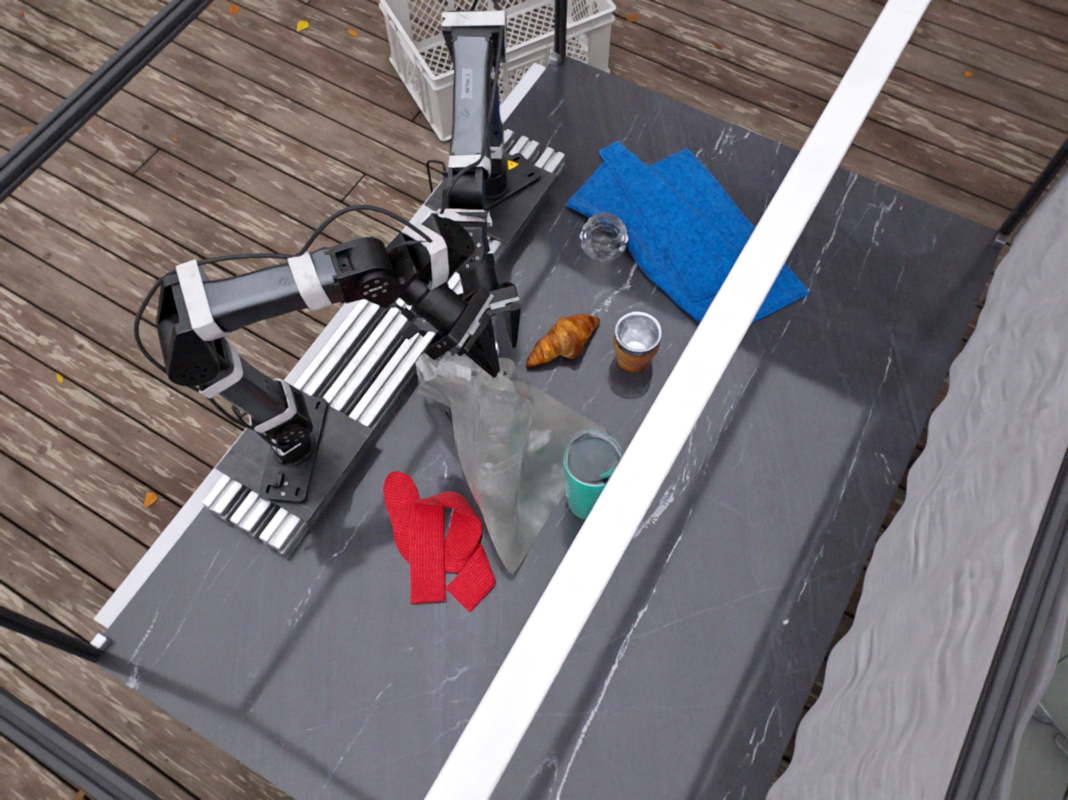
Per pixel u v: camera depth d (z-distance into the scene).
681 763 1.305
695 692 1.348
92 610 2.130
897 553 1.287
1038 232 1.483
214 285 1.081
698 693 1.347
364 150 2.745
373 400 1.532
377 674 1.364
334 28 2.977
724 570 1.430
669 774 1.298
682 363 0.733
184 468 2.288
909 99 2.813
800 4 3.002
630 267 1.688
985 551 0.901
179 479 2.275
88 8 3.024
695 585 1.419
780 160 1.798
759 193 1.762
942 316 1.633
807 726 1.274
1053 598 0.662
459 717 1.335
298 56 2.921
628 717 1.333
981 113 2.784
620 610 1.403
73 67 2.907
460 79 1.293
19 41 2.959
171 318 1.123
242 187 2.687
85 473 2.285
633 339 1.595
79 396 2.382
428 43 2.919
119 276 2.549
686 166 1.788
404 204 2.652
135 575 1.439
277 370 2.410
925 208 1.741
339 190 2.677
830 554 1.440
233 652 1.381
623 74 2.873
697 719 1.331
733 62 2.893
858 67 0.875
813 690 2.033
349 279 1.096
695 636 1.384
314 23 2.988
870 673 1.117
